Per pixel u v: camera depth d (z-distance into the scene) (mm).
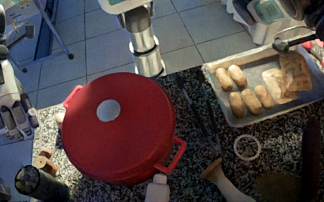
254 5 513
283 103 524
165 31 2200
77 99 519
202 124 531
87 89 531
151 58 931
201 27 2114
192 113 583
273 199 398
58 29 2701
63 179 552
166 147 417
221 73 594
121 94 498
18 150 1751
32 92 2135
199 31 2087
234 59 626
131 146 416
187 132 554
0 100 370
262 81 581
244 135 502
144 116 449
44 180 428
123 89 505
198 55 1911
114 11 718
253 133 503
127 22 807
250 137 496
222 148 504
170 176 496
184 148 416
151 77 1018
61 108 703
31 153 1705
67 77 2140
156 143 408
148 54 906
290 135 470
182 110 596
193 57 1911
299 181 401
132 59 2074
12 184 1562
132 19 789
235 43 1888
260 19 513
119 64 2075
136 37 852
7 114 373
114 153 415
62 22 2778
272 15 423
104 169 399
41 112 713
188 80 651
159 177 247
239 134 513
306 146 412
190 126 562
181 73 673
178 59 1939
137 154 403
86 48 2335
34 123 391
